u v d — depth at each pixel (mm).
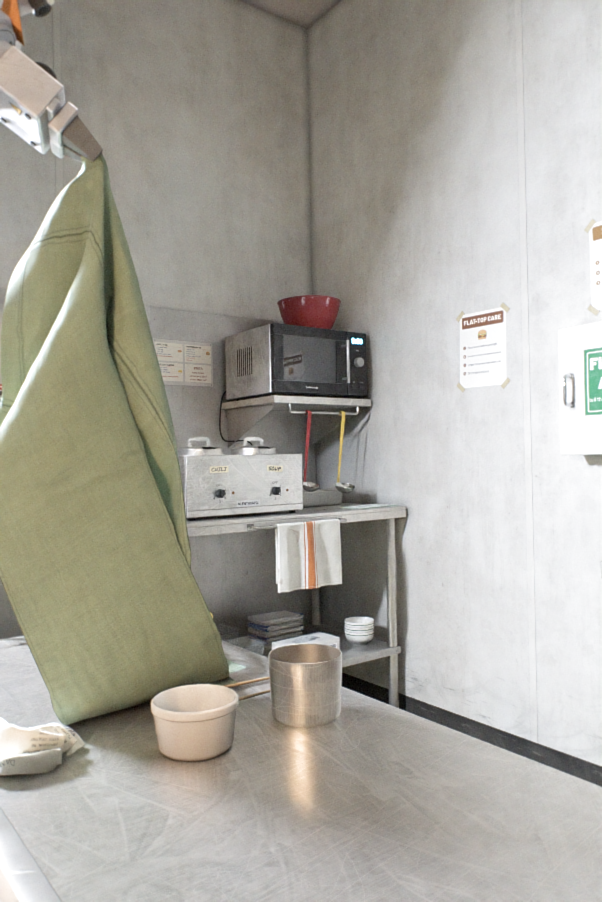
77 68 2791
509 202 2526
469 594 2700
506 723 2571
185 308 3055
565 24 2337
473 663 2690
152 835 395
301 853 374
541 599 2444
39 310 637
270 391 2844
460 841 382
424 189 2856
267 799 434
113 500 588
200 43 3118
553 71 2376
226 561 3146
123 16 2908
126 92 2910
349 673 3280
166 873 358
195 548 3056
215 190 3151
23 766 468
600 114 2243
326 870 358
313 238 3450
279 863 365
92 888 347
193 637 597
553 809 415
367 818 409
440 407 2804
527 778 455
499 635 2590
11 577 565
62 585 567
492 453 2603
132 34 2930
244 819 411
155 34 2991
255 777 464
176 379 3011
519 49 2481
